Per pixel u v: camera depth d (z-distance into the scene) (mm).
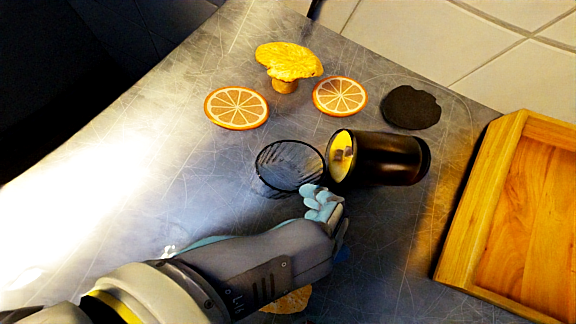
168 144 355
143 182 337
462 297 375
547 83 425
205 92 384
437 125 443
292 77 350
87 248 309
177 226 331
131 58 915
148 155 347
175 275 125
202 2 551
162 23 668
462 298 374
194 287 123
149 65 907
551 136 440
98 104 1082
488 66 430
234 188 355
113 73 1003
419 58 462
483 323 371
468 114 460
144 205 330
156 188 338
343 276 352
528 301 378
